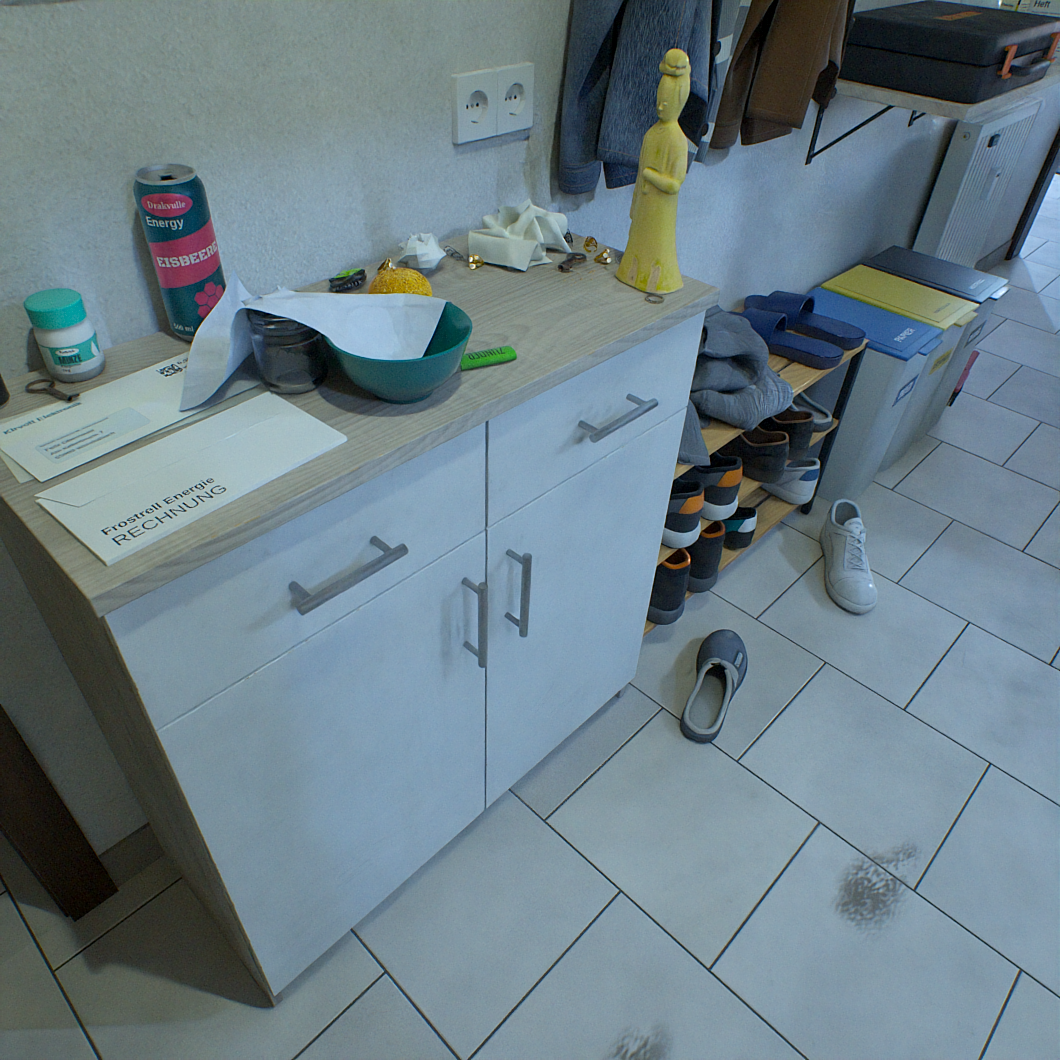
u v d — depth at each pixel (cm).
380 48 92.0
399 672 93.1
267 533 67.9
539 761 138.8
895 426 204.2
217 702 73.3
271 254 94.4
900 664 168.7
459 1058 110.7
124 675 66.3
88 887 120.6
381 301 79.4
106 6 71.2
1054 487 220.0
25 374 79.7
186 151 82.0
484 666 99.6
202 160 83.6
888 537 200.6
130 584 58.9
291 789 88.5
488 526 92.0
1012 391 260.0
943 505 211.7
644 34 101.4
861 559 181.7
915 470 223.5
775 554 193.9
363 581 80.3
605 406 98.1
